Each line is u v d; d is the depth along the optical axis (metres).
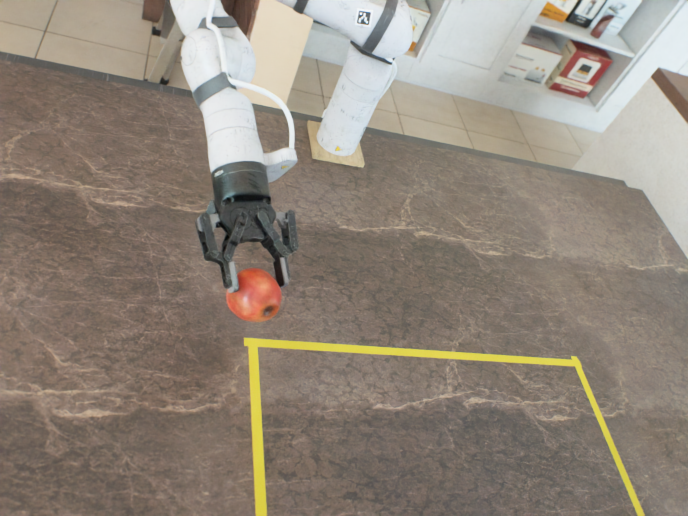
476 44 2.928
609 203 1.544
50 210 0.904
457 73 3.040
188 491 0.712
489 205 1.339
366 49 1.045
